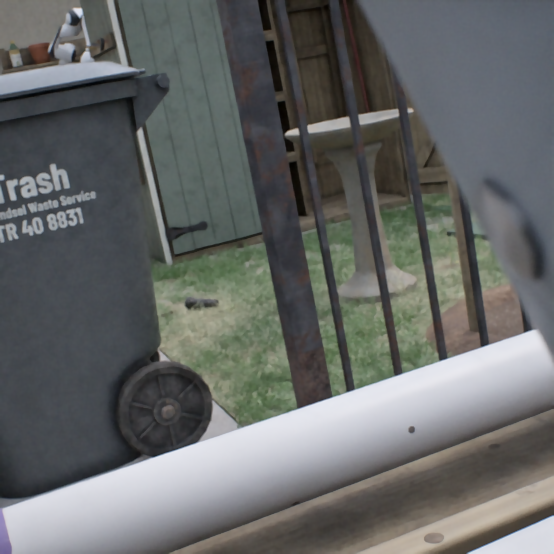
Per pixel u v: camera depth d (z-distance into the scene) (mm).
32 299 2109
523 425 311
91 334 2184
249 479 248
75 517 234
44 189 2069
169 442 2281
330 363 2787
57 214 2092
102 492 239
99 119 2089
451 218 4712
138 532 237
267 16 5092
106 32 4749
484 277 3329
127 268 2191
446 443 273
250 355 2934
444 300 3189
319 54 5773
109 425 2250
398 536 256
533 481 272
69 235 2114
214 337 3356
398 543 230
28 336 2123
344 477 260
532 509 235
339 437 258
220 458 249
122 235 2169
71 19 5697
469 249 2055
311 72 5793
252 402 2599
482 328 2098
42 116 2035
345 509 277
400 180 5322
